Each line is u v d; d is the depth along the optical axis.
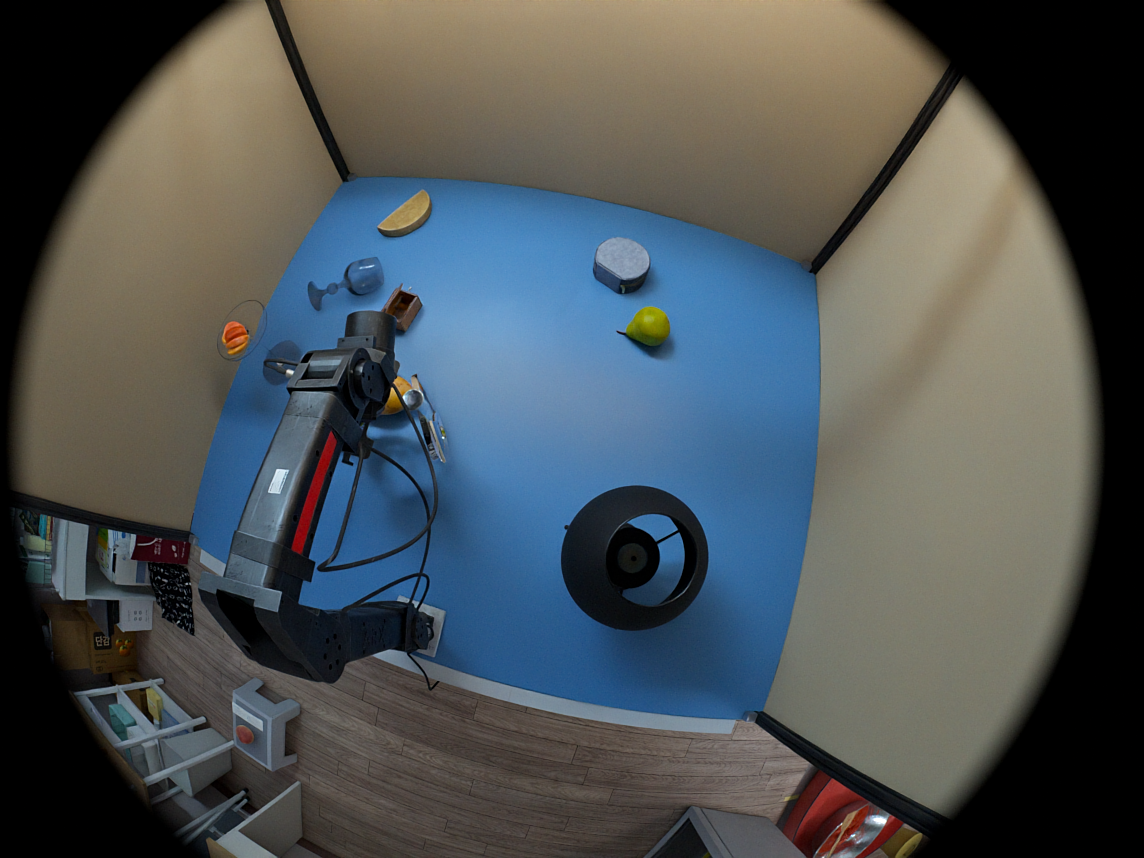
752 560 0.668
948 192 0.317
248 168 0.547
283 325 0.771
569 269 0.799
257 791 1.085
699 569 0.421
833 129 0.459
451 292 0.785
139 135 0.236
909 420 0.452
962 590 0.273
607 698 0.612
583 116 0.632
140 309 0.421
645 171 0.734
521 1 0.385
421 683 1.307
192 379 0.611
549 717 1.286
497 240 0.817
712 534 0.680
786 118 0.488
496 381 0.740
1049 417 0.176
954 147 0.265
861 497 0.541
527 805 1.182
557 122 0.659
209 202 0.491
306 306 0.781
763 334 0.773
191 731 1.040
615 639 0.638
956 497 0.326
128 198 0.288
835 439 0.658
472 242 0.816
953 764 0.155
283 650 0.240
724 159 0.638
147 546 1.093
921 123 0.314
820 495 0.669
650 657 0.630
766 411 0.734
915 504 0.406
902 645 0.343
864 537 0.506
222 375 0.702
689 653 0.630
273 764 1.009
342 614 0.345
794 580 0.658
